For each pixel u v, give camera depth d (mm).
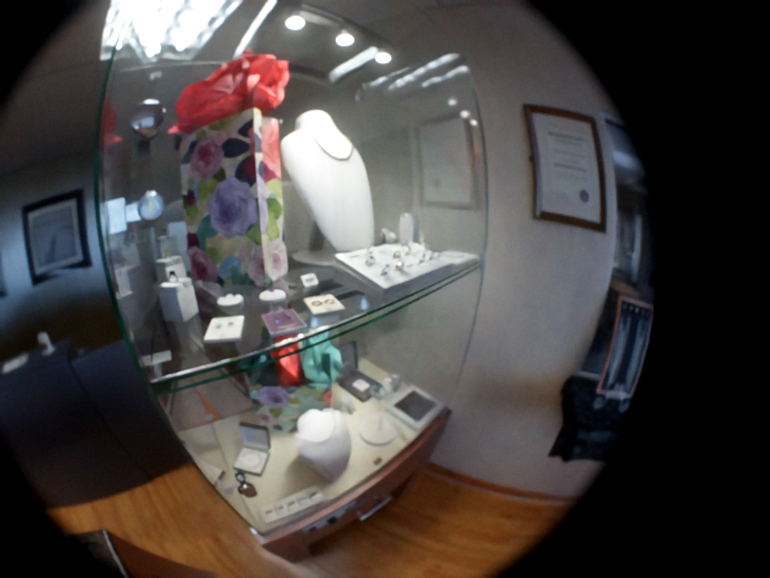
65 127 826
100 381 776
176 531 627
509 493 590
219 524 760
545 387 550
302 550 483
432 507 774
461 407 872
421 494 890
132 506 678
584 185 336
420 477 1015
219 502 919
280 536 349
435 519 684
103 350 797
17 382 378
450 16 404
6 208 769
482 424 788
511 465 636
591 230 357
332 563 543
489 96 500
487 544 343
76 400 656
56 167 1176
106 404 789
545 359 558
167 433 1056
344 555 589
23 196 931
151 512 698
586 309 408
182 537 598
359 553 589
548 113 347
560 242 474
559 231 469
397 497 880
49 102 455
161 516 697
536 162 458
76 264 1550
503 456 683
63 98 528
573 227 419
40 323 1252
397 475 606
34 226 1107
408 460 599
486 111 536
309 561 564
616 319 262
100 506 536
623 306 237
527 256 586
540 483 448
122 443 830
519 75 364
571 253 444
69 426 591
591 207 334
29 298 1141
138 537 464
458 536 504
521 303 630
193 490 968
